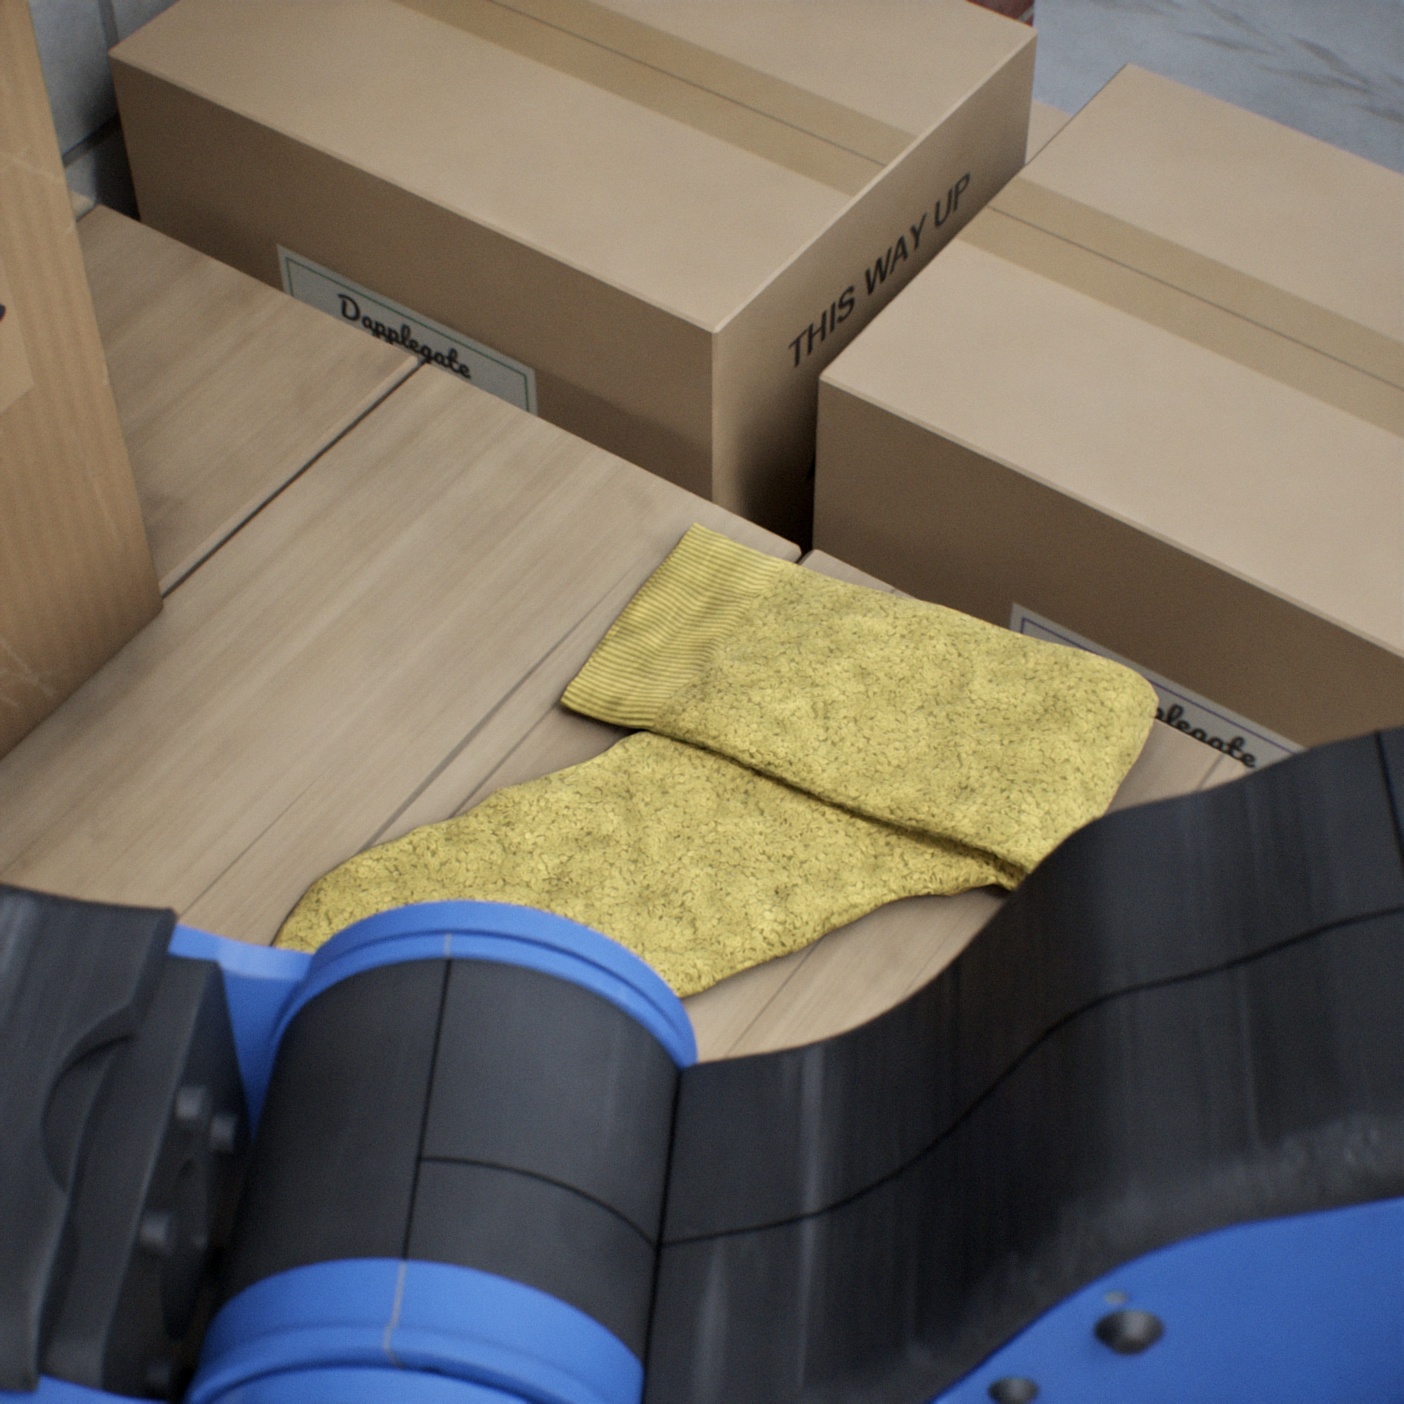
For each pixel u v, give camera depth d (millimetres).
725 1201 317
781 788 737
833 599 779
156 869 732
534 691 772
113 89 1144
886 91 1040
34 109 640
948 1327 277
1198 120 1028
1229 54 2300
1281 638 874
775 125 1026
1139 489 893
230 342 874
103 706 771
